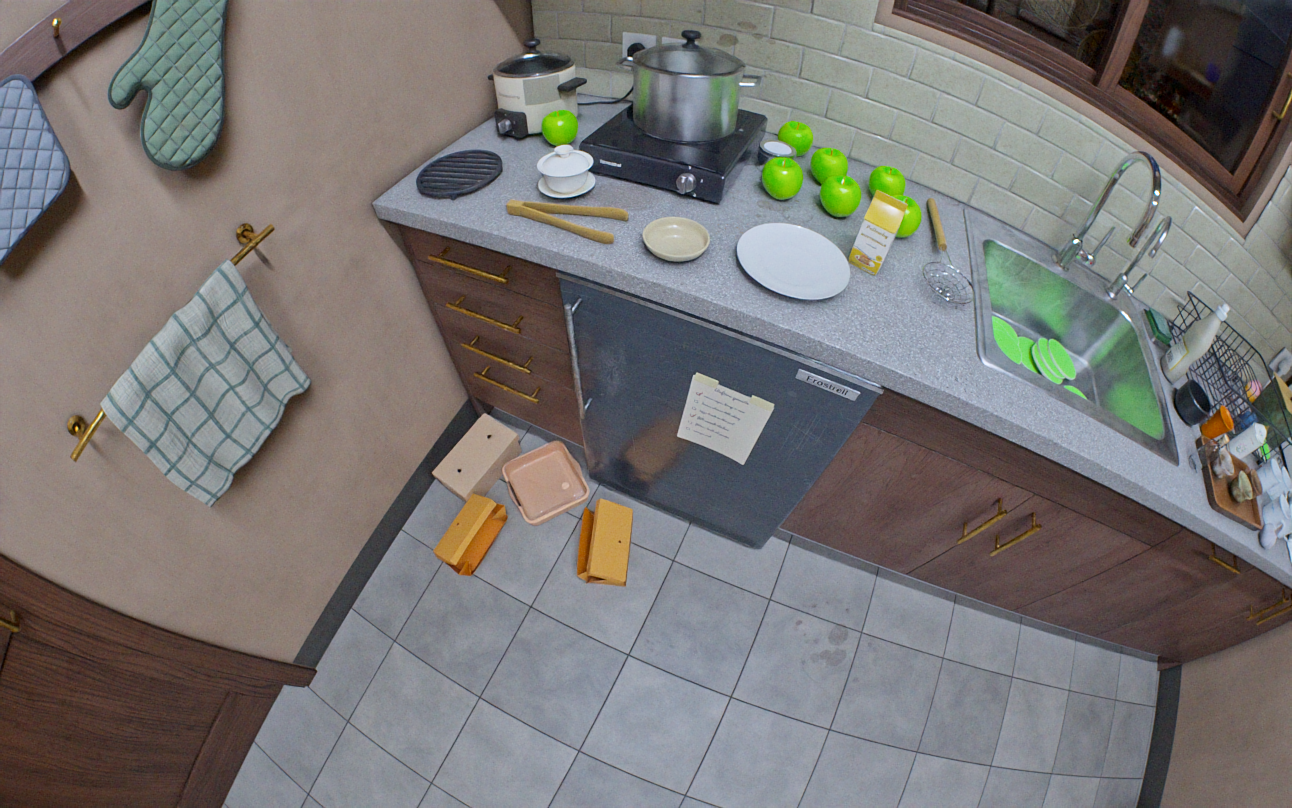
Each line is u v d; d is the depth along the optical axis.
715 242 0.763
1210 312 0.631
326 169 0.708
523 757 1.010
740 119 0.920
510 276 0.910
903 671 1.135
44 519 0.323
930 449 0.765
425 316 1.157
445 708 1.068
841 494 0.995
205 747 0.707
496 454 1.410
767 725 1.072
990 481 0.745
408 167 0.897
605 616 1.247
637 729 1.070
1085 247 0.802
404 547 1.326
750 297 0.692
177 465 0.527
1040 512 0.734
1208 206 0.518
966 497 0.810
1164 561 0.624
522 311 0.985
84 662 0.403
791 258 0.740
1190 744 0.601
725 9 0.821
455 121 0.958
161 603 0.569
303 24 0.507
